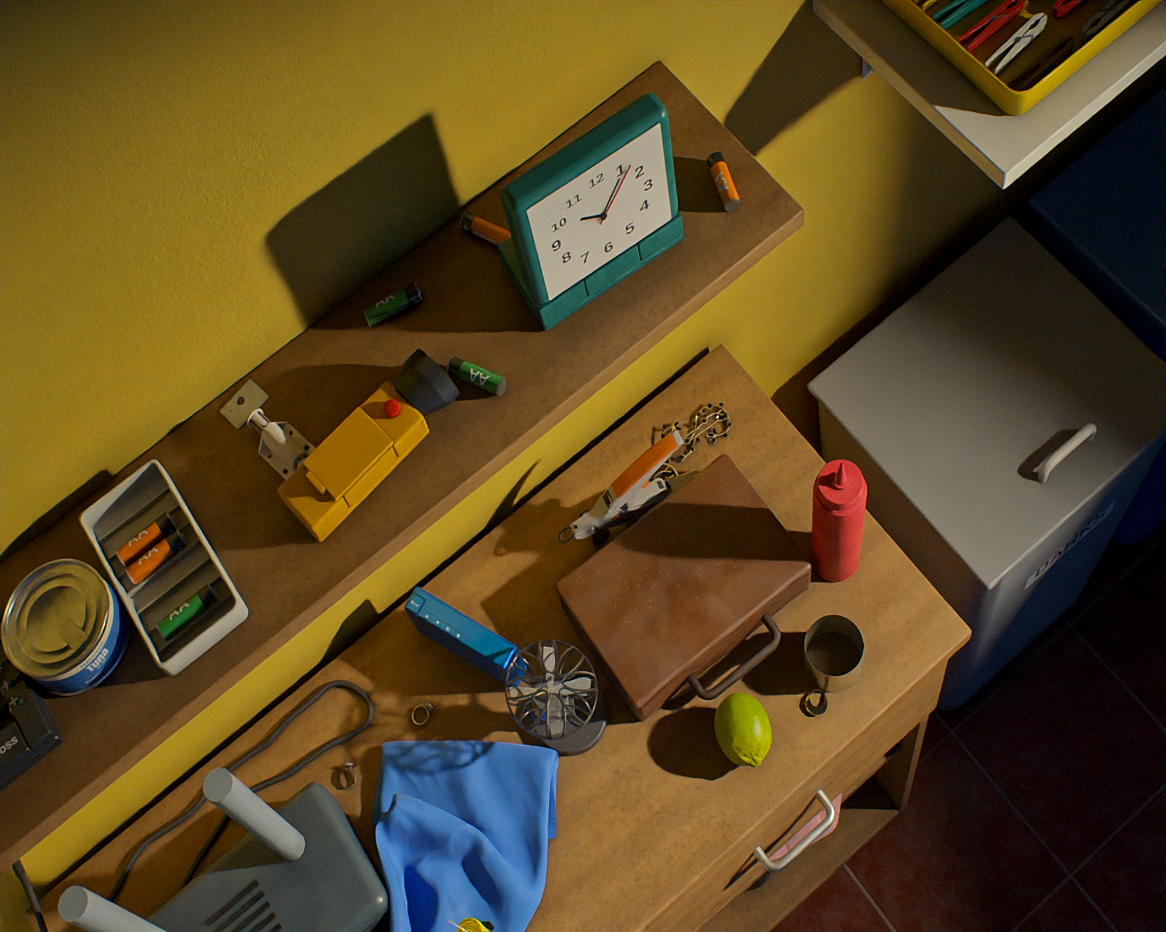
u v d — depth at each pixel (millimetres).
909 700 1521
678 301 1142
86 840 1499
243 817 1268
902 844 2133
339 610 1522
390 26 1025
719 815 1425
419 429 1108
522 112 1180
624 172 1055
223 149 1000
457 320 1165
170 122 955
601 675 1504
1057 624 2239
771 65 1369
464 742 1481
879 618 1487
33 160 906
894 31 1301
